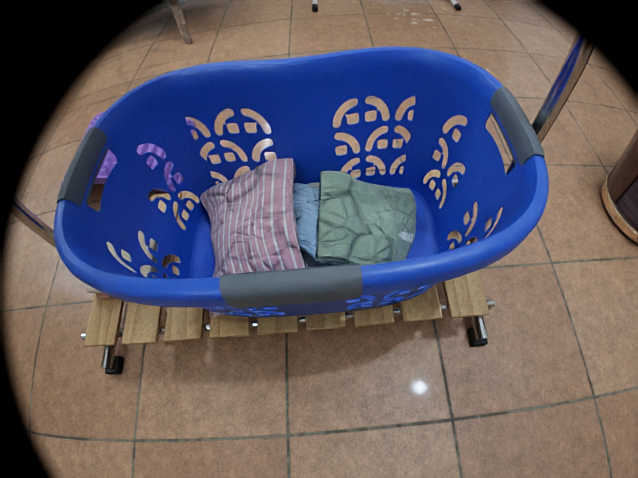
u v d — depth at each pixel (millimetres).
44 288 720
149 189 487
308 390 624
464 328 670
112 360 615
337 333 669
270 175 534
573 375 626
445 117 493
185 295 282
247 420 602
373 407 610
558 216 785
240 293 281
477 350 651
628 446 562
